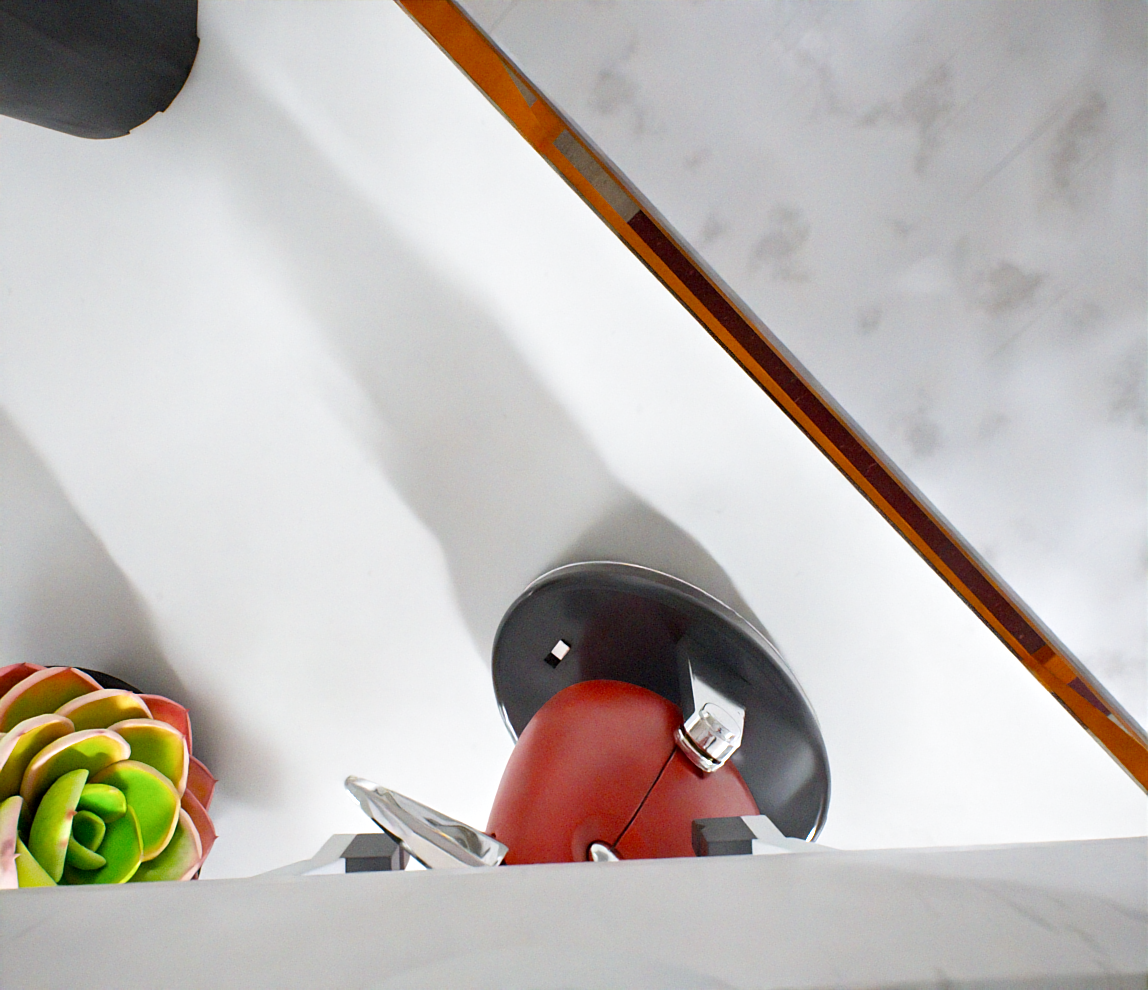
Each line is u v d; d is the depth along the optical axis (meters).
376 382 0.279
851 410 0.283
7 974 0.082
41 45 0.221
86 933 0.090
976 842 0.264
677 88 0.279
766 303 0.284
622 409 0.265
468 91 0.260
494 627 0.283
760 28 0.272
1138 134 0.257
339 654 0.296
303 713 0.302
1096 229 0.262
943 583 0.255
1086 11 0.255
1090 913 0.087
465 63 0.695
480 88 0.294
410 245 0.270
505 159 0.261
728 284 0.285
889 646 0.260
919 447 0.281
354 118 0.268
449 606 0.285
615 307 0.261
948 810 0.264
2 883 0.212
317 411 0.284
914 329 0.276
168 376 0.293
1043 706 0.254
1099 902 0.090
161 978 0.080
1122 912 0.087
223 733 0.309
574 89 0.285
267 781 0.308
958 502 0.281
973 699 0.258
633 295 0.259
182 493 0.298
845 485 0.256
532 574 0.278
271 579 0.296
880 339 0.279
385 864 0.139
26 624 0.318
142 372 0.294
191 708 0.310
